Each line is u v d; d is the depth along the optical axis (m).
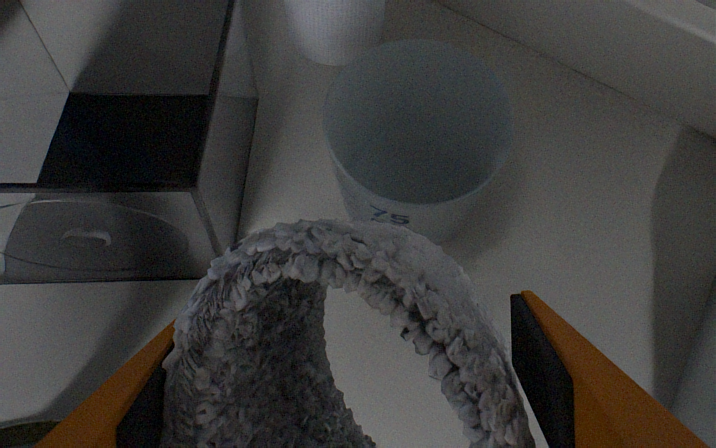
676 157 0.302
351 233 0.101
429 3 0.339
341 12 0.277
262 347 0.120
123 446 0.081
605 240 0.272
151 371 0.094
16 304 0.226
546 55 0.326
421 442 0.218
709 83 0.288
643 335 0.250
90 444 0.074
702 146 0.308
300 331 0.145
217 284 0.097
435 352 0.093
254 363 0.112
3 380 0.212
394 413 0.222
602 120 0.309
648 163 0.298
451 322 0.095
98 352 0.221
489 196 0.277
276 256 0.097
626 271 0.265
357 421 0.219
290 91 0.294
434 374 0.092
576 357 0.093
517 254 0.263
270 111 0.287
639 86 0.310
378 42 0.315
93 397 0.085
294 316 0.141
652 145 0.304
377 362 0.231
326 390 0.152
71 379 0.215
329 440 0.138
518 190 0.280
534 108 0.308
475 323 0.103
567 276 0.260
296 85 0.297
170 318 0.230
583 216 0.277
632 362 0.243
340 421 0.151
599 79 0.319
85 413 0.081
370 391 0.225
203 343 0.094
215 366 0.095
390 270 0.096
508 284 0.255
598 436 0.080
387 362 0.231
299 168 0.272
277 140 0.279
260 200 0.261
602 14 0.290
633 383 0.085
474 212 0.271
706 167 0.301
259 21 0.316
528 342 0.107
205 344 0.094
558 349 0.097
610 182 0.289
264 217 0.257
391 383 0.228
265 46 0.308
